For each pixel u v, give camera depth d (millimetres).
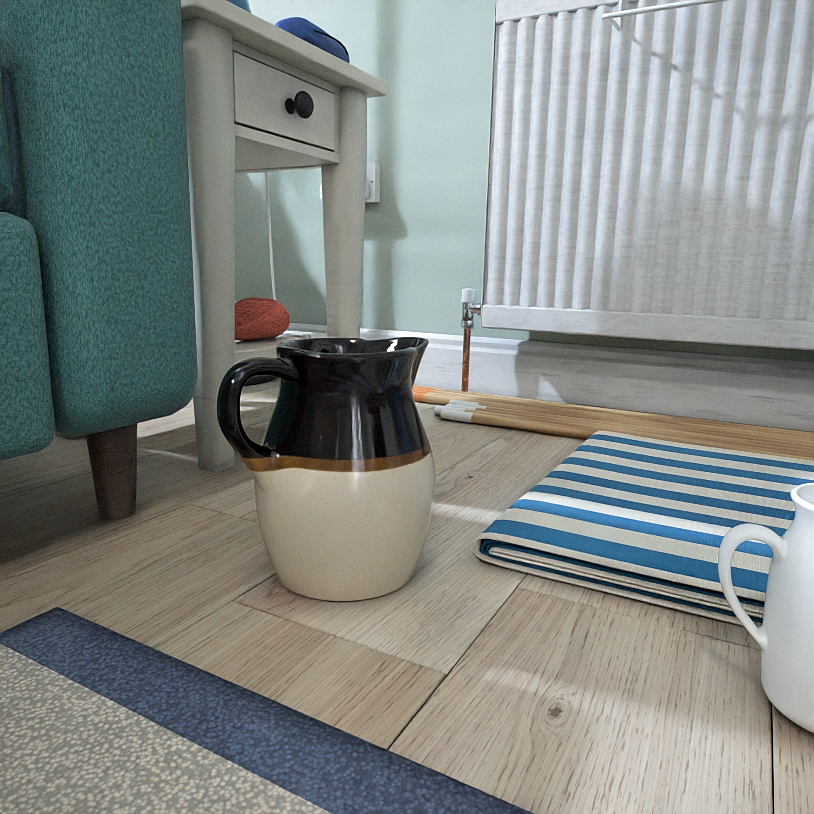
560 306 1200
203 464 845
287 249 1613
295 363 495
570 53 1122
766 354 1155
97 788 325
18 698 391
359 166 1022
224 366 821
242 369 476
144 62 577
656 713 397
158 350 628
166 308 630
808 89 973
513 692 413
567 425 1053
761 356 1159
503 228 1230
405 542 517
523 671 435
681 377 1214
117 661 429
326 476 484
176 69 613
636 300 1135
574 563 556
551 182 1170
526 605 521
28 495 738
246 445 485
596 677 430
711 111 1037
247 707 387
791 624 373
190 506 716
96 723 371
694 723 388
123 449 662
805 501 370
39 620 476
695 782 343
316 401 493
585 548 563
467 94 1331
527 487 804
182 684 407
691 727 385
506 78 1176
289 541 504
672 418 1133
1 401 511
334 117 977
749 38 993
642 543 575
